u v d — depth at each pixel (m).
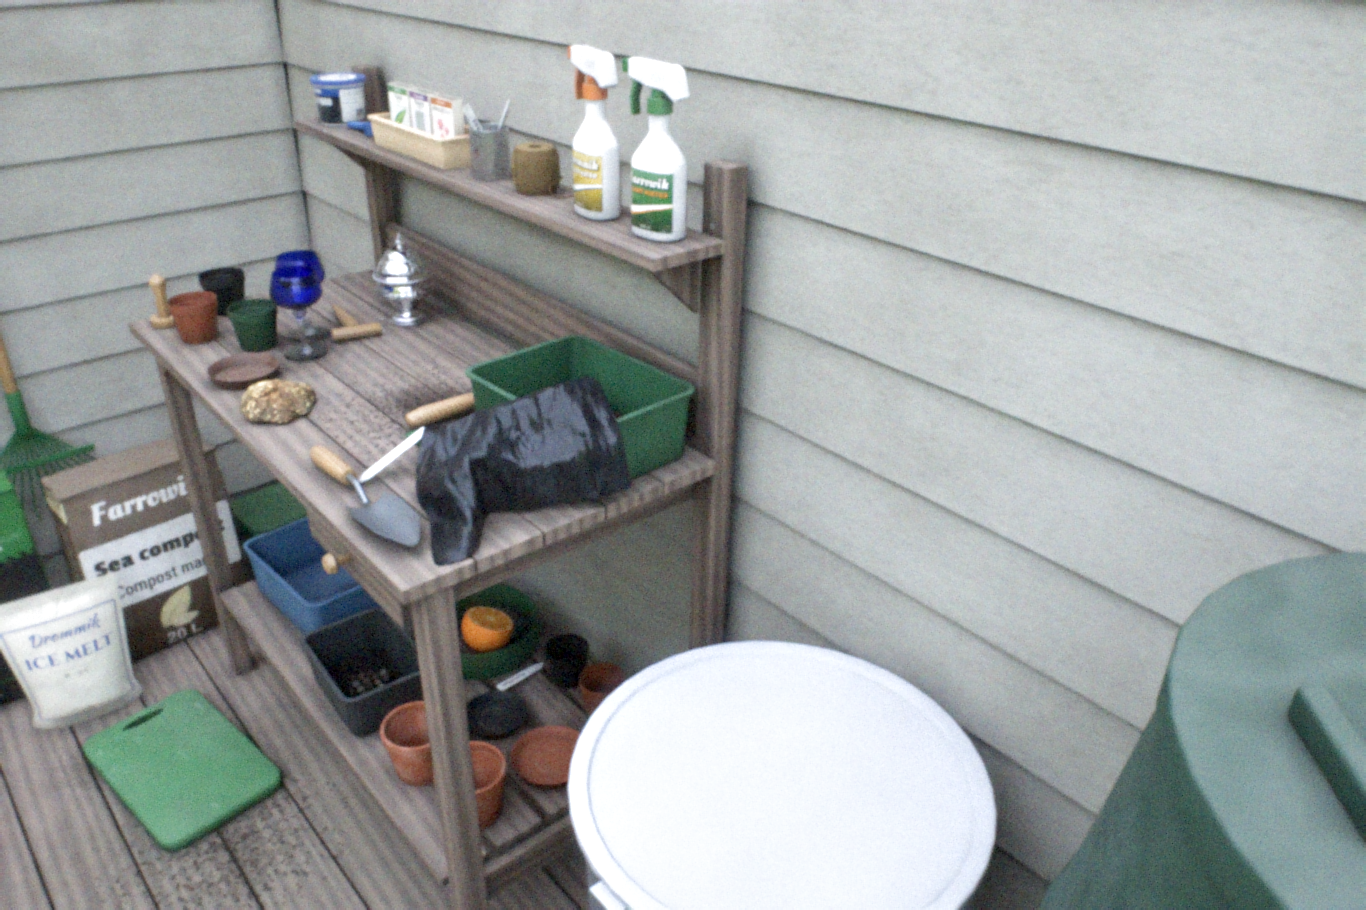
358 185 2.294
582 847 1.119
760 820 1.156
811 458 1.439
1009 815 1.350
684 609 1.795
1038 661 1.233
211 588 2.241
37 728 2.165
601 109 1.361
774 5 1.240
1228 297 0.937
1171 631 1.091
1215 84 0.890
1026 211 1.068
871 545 1.394
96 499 2.177
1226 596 0.693
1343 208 0.847
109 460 2.259
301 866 1.876
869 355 1.290
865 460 1.352
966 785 1.206
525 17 1.625
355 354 1.816
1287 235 0.885
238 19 2.301
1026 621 1.231
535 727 1.873
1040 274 1.075
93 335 2.349
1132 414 1.045
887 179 1.191
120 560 2.249
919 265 1.198
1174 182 0.947
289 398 1.593
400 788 1.724
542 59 1.633
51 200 2.190
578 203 1.423
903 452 1.299
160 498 2.272
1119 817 0.662
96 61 2.146
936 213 1.152
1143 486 1.065
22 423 2.256
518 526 1.336
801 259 1.335
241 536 2.597
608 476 1.347
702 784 1.202
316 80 1.901
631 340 1.608
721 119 1.368
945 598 1.318
